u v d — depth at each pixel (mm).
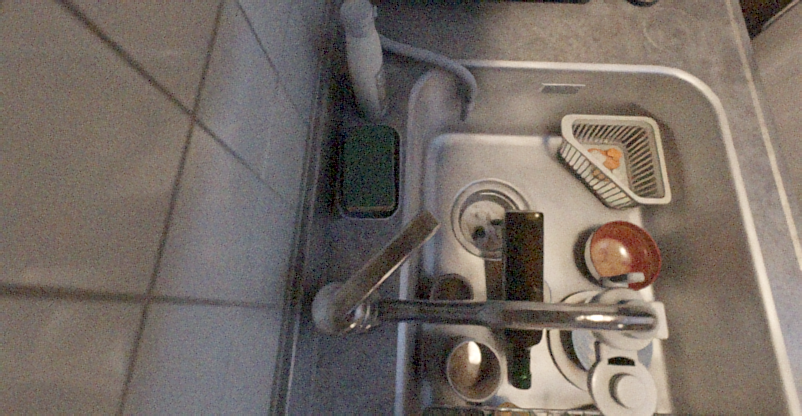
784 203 495
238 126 264
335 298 302
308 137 429
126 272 165
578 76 575
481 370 593
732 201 507
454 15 590
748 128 530
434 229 307
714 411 515
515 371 570
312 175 419
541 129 713
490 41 575
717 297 521
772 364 443
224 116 244
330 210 486
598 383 328
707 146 552
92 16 143
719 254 522
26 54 120
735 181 508
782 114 1203
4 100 114
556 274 648
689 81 559
